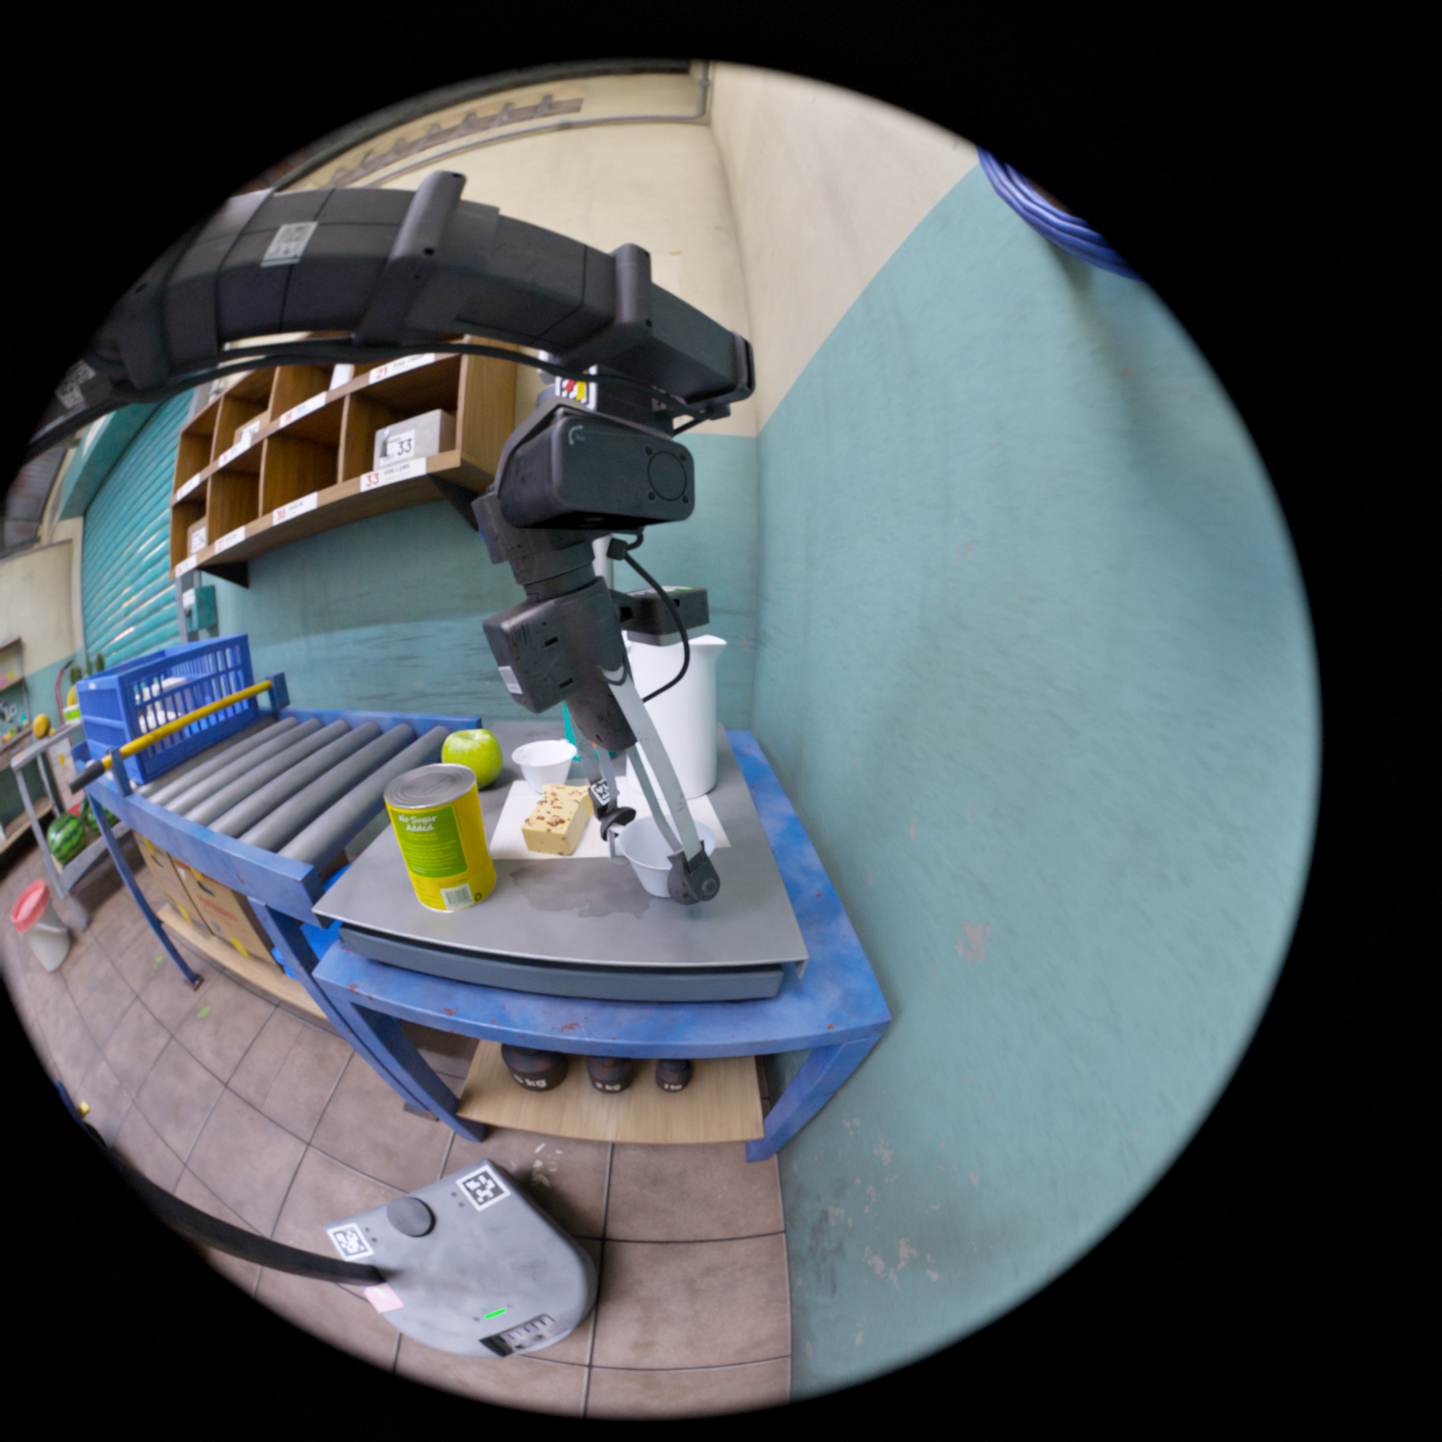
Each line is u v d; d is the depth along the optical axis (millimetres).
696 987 286
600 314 83
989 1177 89
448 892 295
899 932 318
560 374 108
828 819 526
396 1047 354
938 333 162
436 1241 210
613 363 119
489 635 211
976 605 227
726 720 1054
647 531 898
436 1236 218
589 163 365
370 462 663
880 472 328
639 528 201
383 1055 346
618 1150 502
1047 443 117
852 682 457
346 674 1052
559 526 175
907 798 333
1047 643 162
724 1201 390
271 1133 325
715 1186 422
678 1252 297
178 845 309
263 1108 371
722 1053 279
